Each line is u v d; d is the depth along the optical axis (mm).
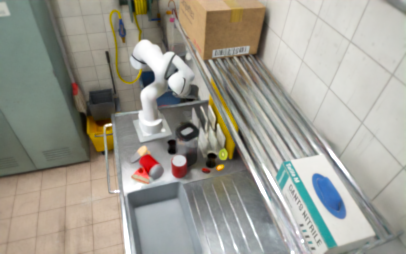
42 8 1701
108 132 2352
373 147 677
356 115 715
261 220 1267
